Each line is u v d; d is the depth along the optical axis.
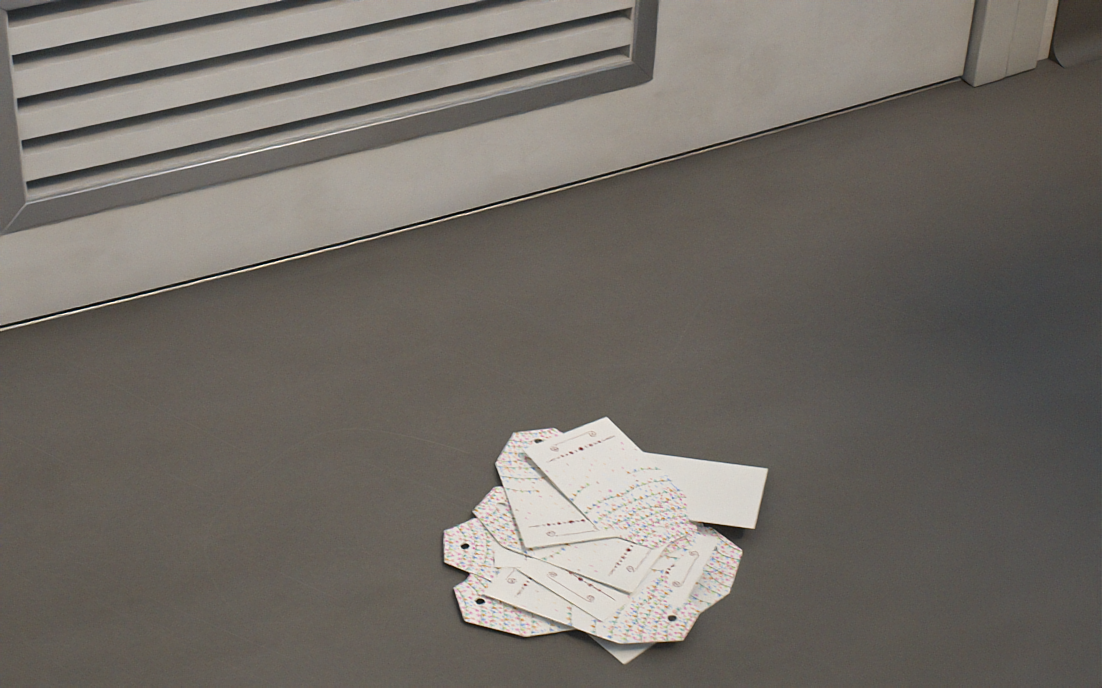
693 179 1.281
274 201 1.171
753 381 1.070
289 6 1.126
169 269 1.161
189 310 1.152
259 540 0.958
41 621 0.902
